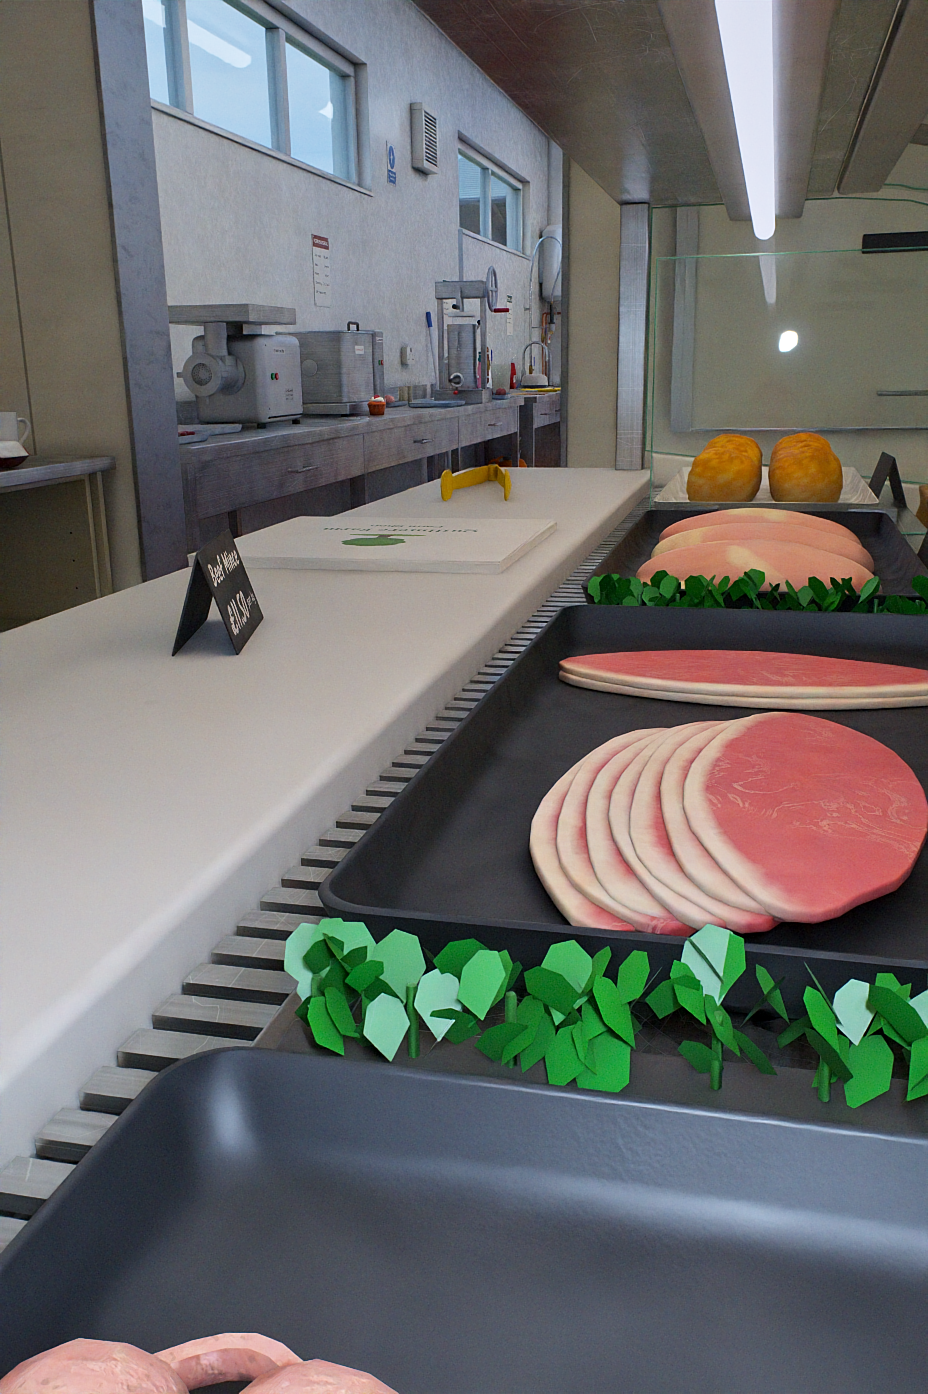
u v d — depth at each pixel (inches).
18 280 107.20
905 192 87.95
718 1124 7.99
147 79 107.59
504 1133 8.32
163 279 111.90
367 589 28.41
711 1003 9.09
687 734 16.89
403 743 19.05
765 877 12.03
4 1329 6.65
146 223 108.48
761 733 16.60
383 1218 8.15
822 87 27.92
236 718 18.11
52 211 104.77
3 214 105.92
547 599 30.81
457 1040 9.52
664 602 25.18
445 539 34.19
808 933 12.07
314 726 17.64
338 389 182.79
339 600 27.12
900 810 13.98
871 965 10.00
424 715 20.16
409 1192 8.32
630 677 20.74
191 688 19.85
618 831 13.60
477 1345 7.10
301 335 181.98
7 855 13.13
